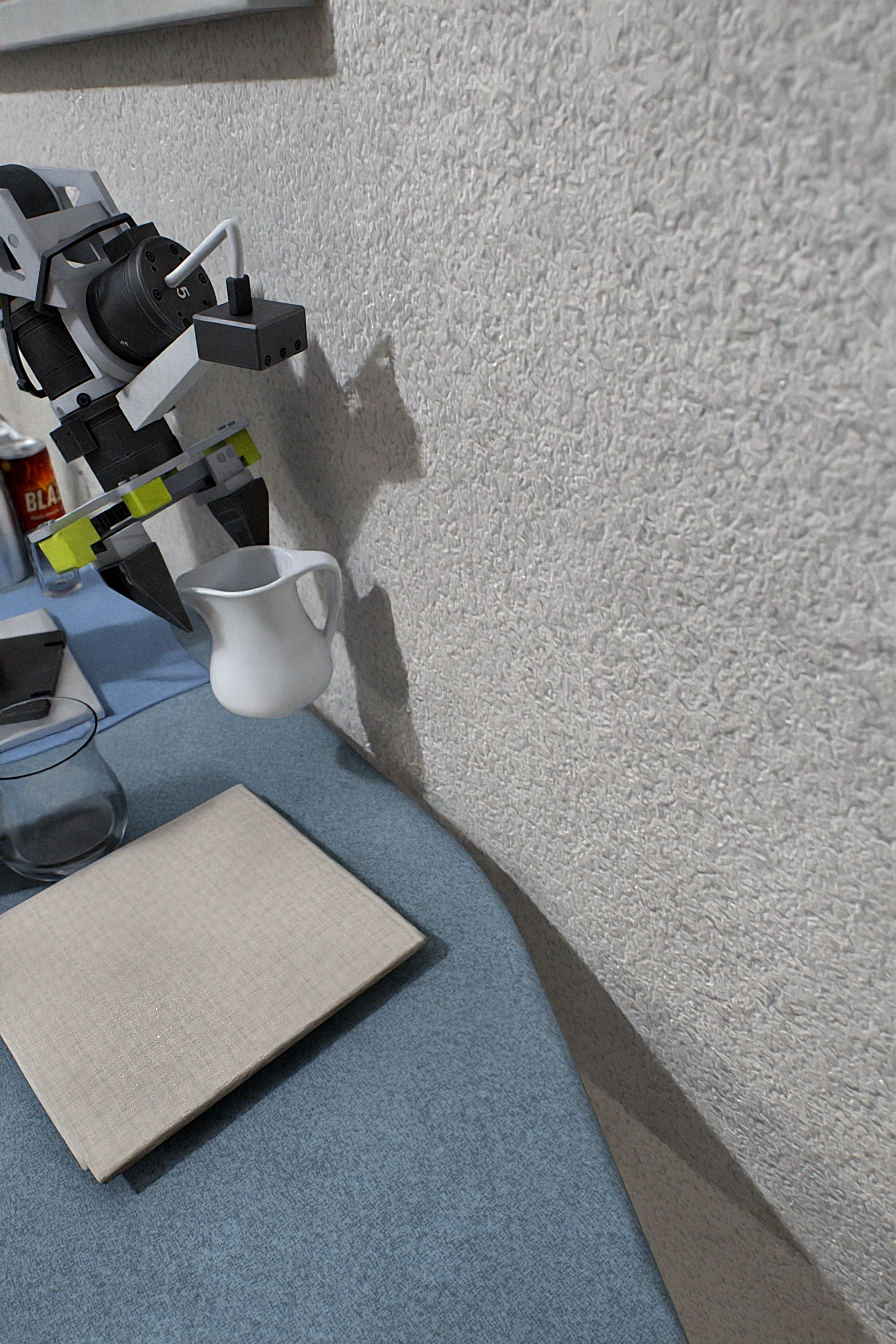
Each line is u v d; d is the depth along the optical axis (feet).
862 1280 1.612
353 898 1.875
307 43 1.555
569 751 1.729
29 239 1.592
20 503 3.211
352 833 2.108
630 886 1.735
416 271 1.556
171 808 2.210
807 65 0.923
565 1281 1.319
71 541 1.739
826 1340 1.777
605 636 1.521
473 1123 1.526
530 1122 1.522
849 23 0.876
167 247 1.679
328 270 1.768
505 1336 1.265
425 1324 1.283
